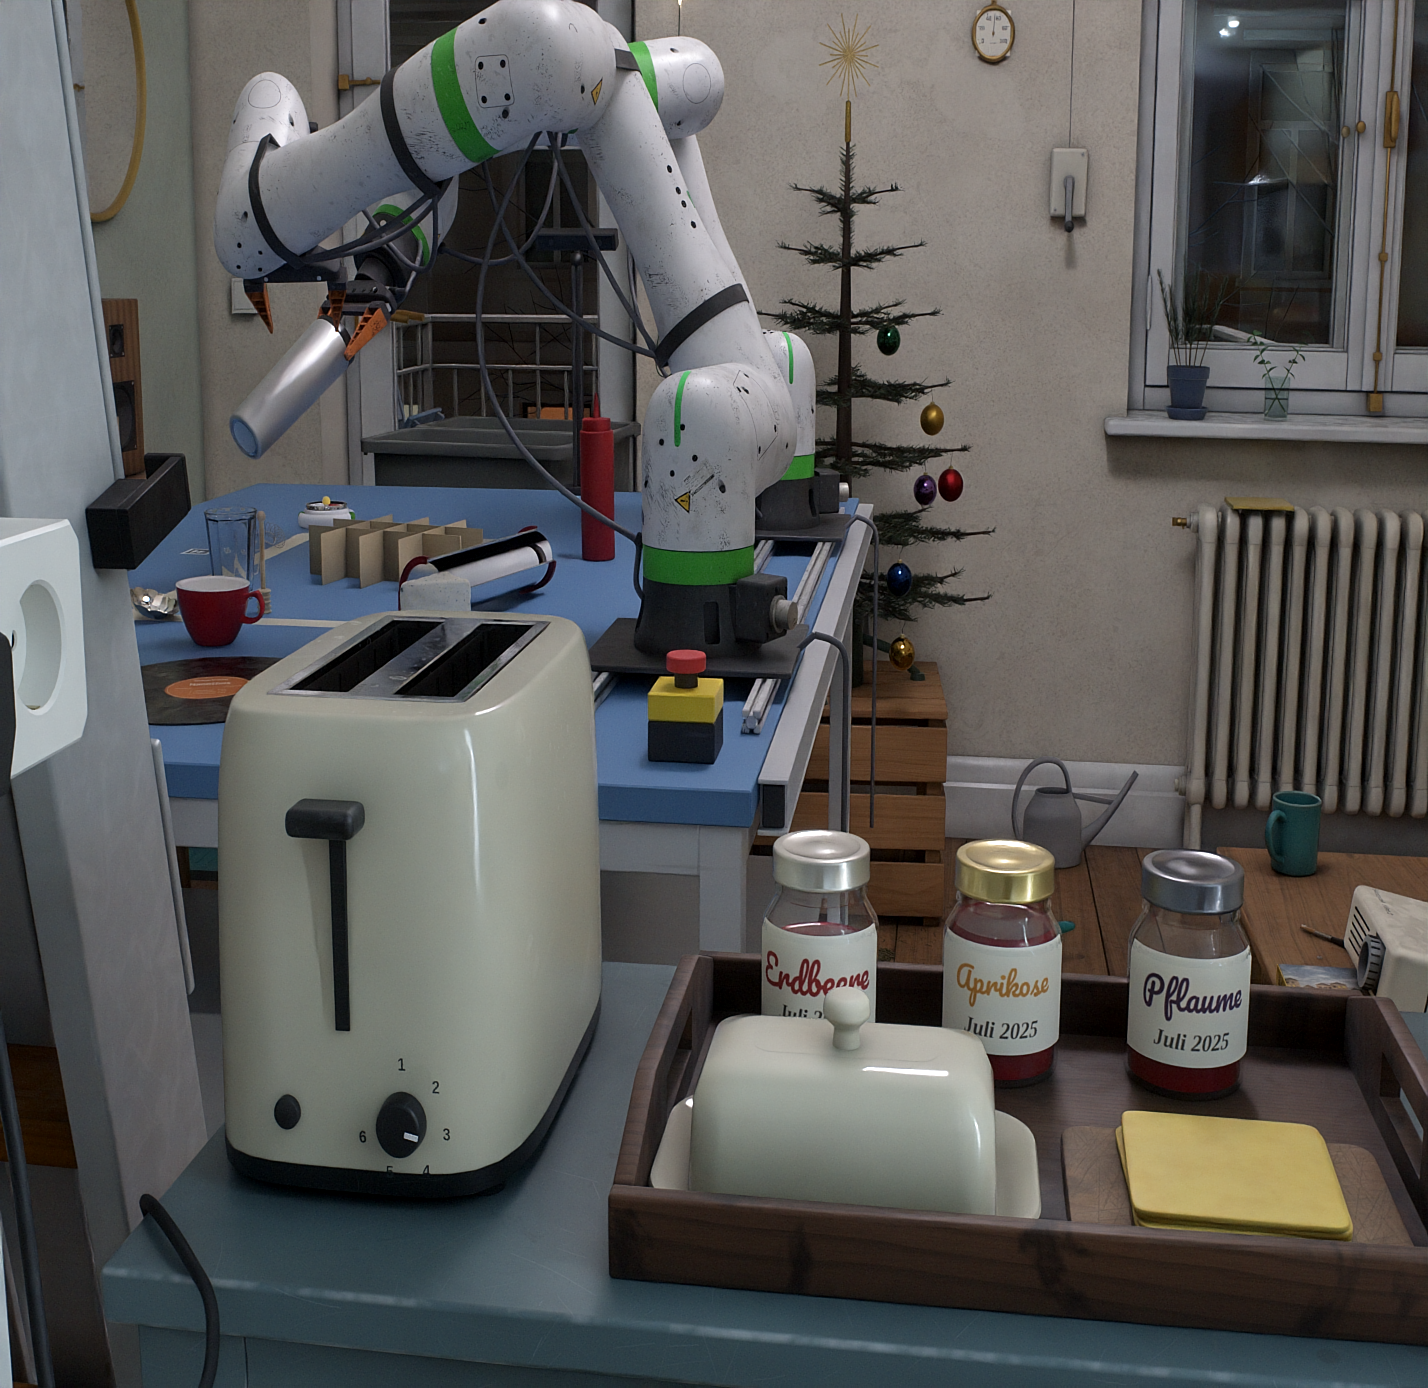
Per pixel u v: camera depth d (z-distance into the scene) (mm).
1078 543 4434
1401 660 4203
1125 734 4493
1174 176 4420
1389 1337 735
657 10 4374
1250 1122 860
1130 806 4498
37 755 671
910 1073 799
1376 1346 734
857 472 3875
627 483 4143
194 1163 876
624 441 4088
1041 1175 857
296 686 867
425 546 2545
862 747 3916
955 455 4443
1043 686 4504
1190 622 4425
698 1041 978
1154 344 4492
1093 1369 724
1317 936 2570
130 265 4270
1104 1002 1006
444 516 3186
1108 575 4436
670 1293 772
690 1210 771
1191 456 4360
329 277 2409
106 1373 1369
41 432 1016
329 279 2411
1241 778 4299
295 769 813
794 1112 794
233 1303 777
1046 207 4315
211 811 1692
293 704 830
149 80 4339
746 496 1980
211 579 2202
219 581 2204
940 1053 818
